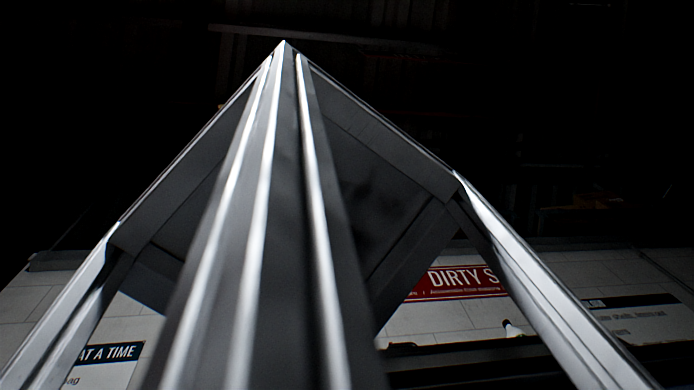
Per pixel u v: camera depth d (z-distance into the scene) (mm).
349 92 514
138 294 427
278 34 3355
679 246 2638
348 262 121
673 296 2129
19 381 275
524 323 1826
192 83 2970
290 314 84
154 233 430
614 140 4370
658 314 1980
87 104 3205
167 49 3330
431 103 3908
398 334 1686
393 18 3797
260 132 190
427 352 1287
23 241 3142
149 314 1644
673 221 2830
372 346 94
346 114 474
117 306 1666
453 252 2269
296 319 84
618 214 2721
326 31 3623
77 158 3111
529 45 4138
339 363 82
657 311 2000
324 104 468
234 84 3489
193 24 2962
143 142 3305
